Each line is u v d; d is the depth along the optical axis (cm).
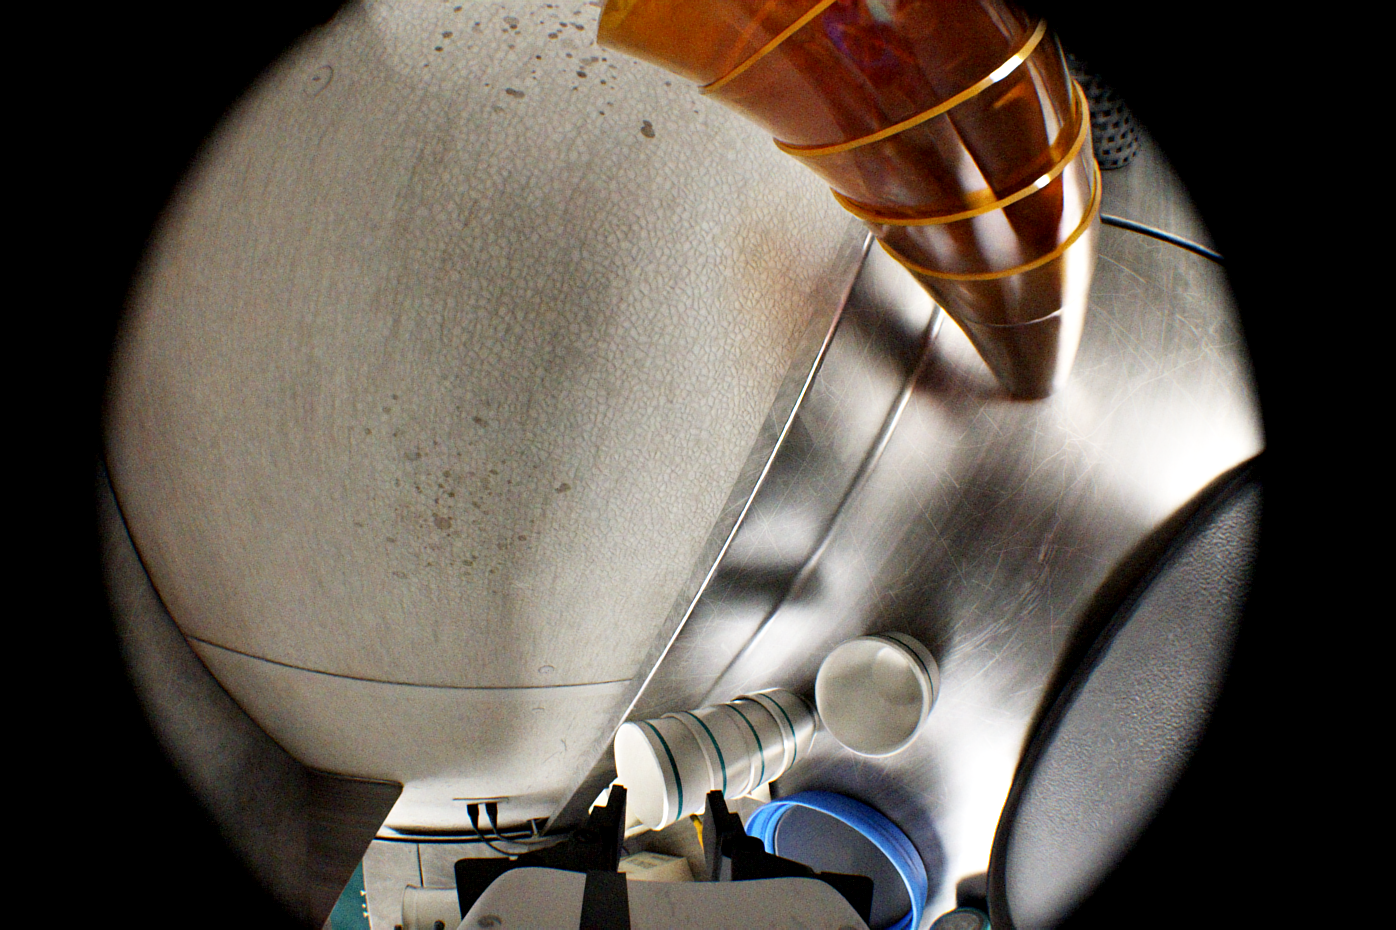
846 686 18.4
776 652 27.4
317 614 14.4
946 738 13.5
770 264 16.0
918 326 18.1
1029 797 7.1
